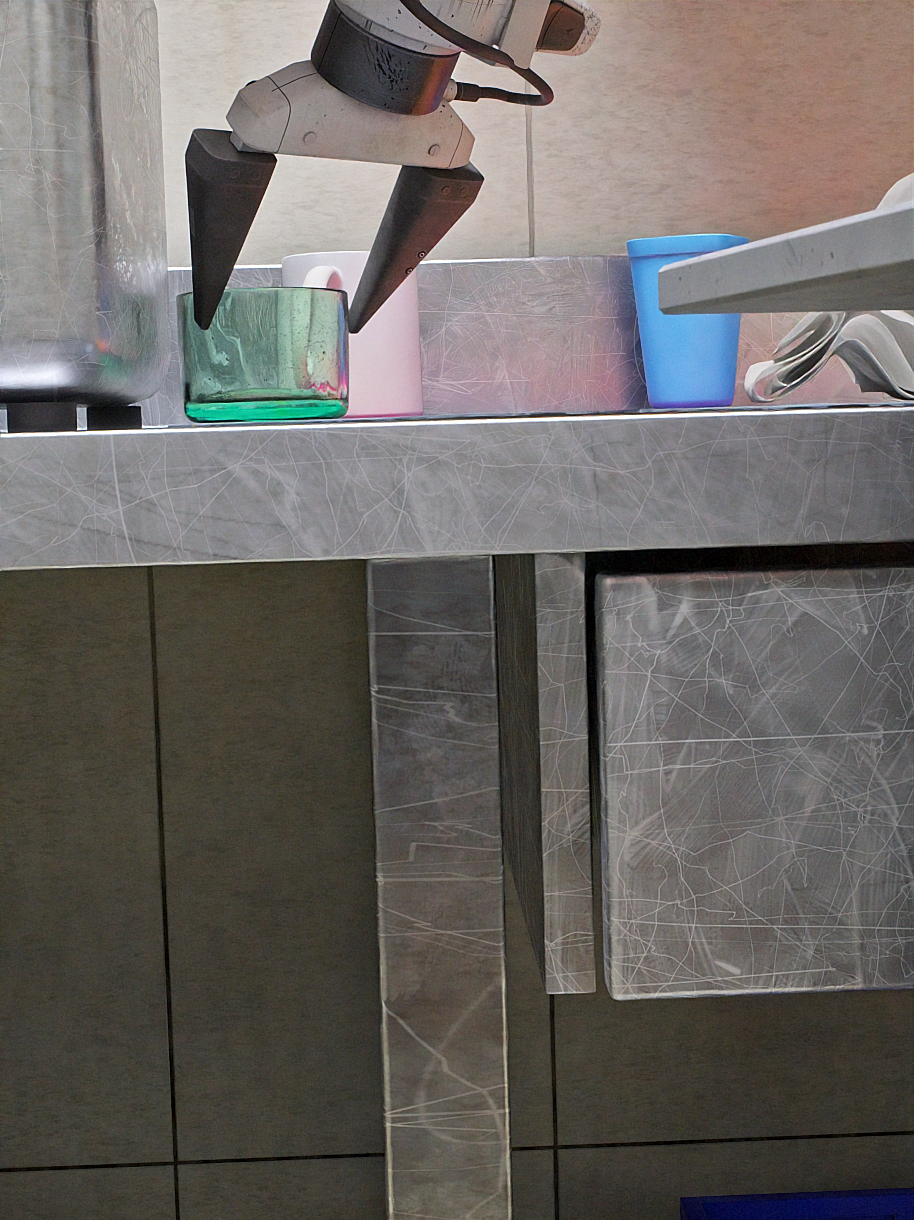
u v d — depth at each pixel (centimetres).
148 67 97.7
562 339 127.1
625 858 61.1
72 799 131.1
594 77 128.3
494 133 128.4
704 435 59.8
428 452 59.5
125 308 85.8
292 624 130.6
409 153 93.2
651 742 60.8
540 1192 134.4
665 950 61.4
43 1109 132.8
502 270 126.6
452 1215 63.6
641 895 61.2
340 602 130.6
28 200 78.1
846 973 61.6
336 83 88.7
